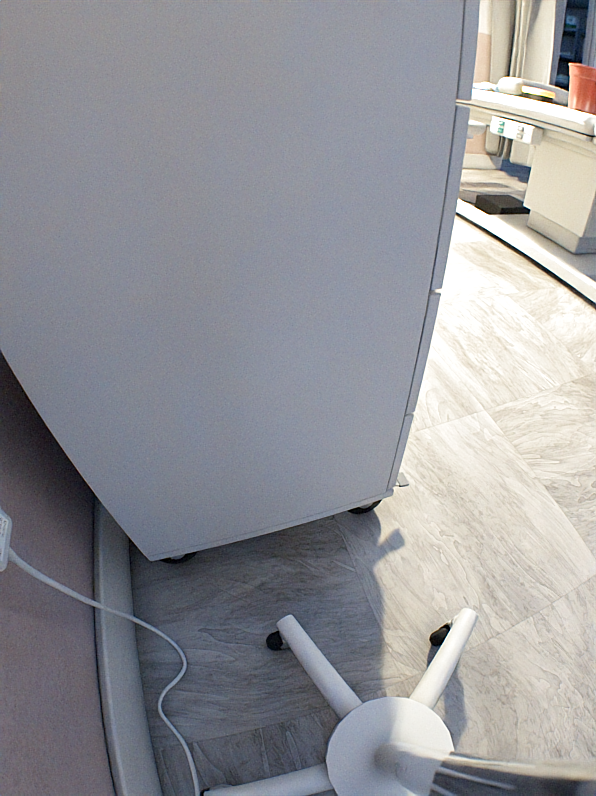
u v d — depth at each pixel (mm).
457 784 118
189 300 280
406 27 188
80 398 303
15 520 327
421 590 564
